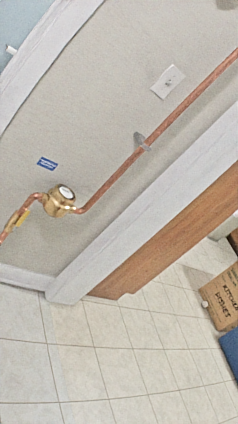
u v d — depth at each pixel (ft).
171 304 8.415
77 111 3.478
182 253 6.300
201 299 9.807
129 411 5.052
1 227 4.406
